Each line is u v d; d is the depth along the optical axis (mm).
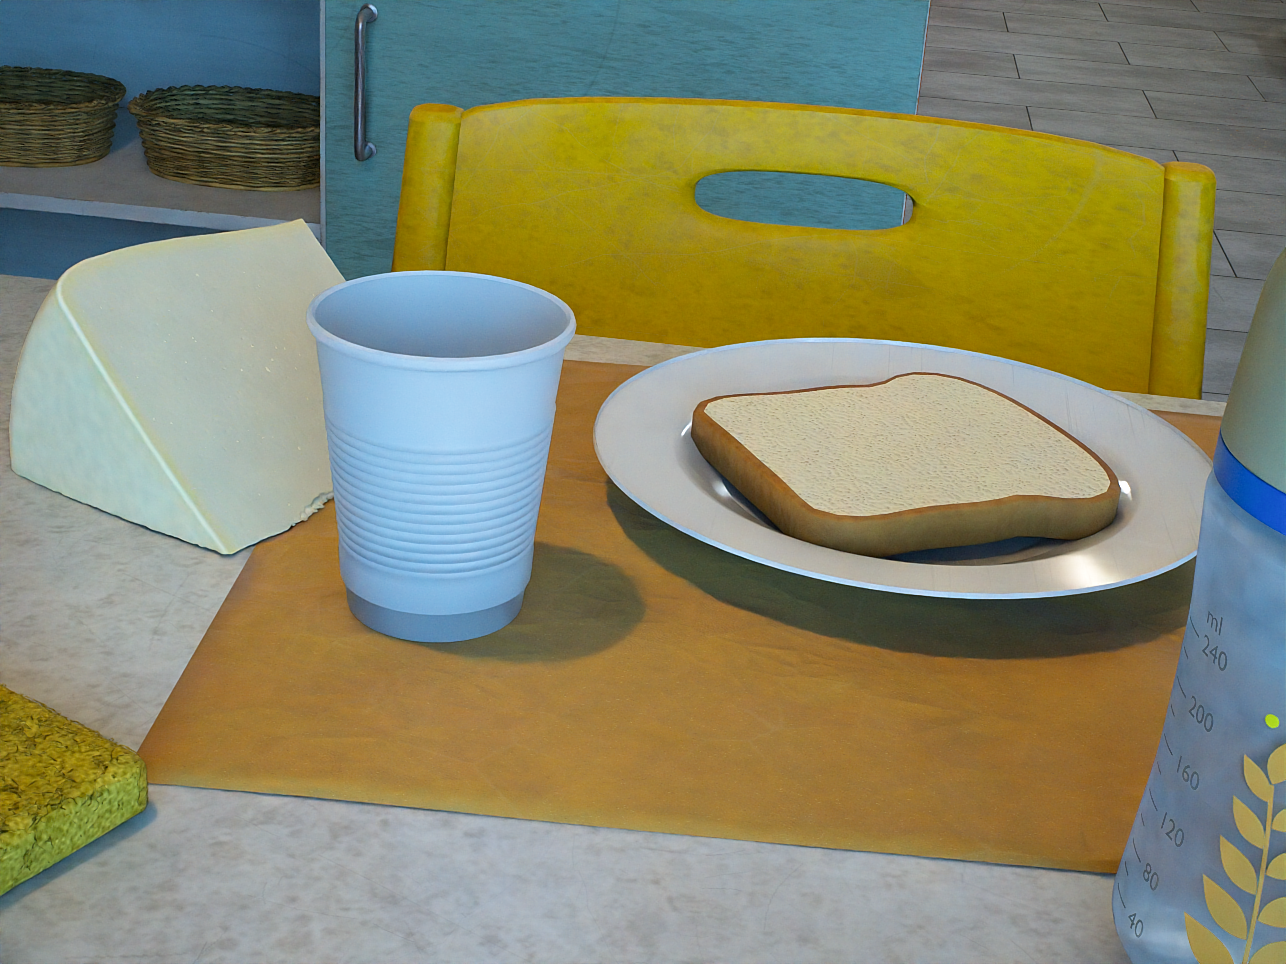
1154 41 5354
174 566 556
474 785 464
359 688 501
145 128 2169
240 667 507
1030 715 510
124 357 573
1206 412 721
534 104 972
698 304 1008
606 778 470
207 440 578
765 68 1911
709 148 988
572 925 418
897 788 475
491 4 1919
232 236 626
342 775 463
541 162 980
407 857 436
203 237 618
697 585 565
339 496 519
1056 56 5074
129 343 576
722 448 611
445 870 433
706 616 548
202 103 2278
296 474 595
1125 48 5235
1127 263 973
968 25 5385
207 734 476
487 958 406
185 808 448
